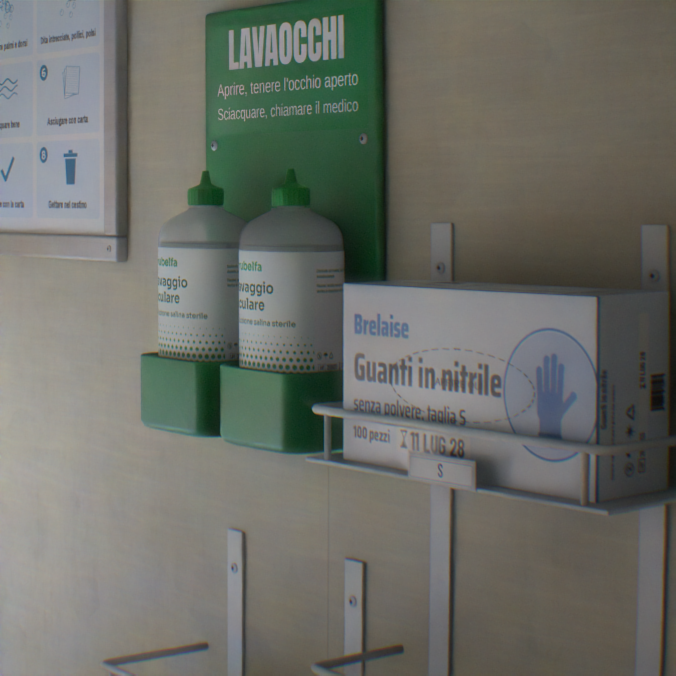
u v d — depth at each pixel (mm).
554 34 1068
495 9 1112
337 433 1171
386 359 1078
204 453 1368
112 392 1484
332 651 1227
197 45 1392
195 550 1374
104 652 1485
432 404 1042
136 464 1449
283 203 1203
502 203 1102
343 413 1093
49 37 1579
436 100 1157
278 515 1286
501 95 1106
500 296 997
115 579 1472
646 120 1004
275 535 1288
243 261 1214
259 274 1195
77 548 1526
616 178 1022
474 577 1109
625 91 1018
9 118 1638
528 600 1067
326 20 1243
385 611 1181
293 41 1274
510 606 1080
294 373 1158
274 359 1180
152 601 1424
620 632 1002
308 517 1256
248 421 1189
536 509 1066
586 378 938
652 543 982
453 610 1124
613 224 1023
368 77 1203
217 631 1346
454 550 1126
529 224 1081
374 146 1196
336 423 1171
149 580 1428
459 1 1140
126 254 1469
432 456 1020
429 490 1149
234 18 1337
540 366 968
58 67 1564
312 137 1253
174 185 1414
